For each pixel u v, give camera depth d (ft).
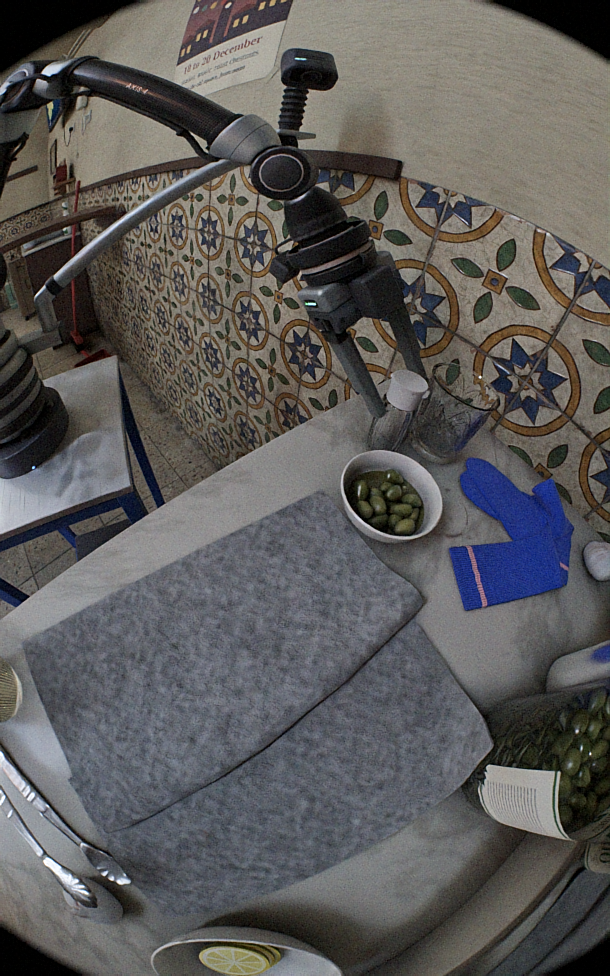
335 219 0.577
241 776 0.583
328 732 0.676
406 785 0.602
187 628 0.777
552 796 0.306
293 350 2.197
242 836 0.483
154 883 0.328
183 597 0.821
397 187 1.000
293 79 0.456
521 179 0.634
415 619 0.891
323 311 0.746
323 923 0.316
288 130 0.730
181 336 3.373
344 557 0.964
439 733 0.691
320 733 0.674
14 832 0.261
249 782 0.577
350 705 0.723
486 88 0.358
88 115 1.590
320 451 1.199
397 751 0.658
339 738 0.669
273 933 0.244
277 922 0.309
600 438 1.030
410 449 1.282
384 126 0.774
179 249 2.422
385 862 0.465
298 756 0.634
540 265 0.839
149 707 0.635
